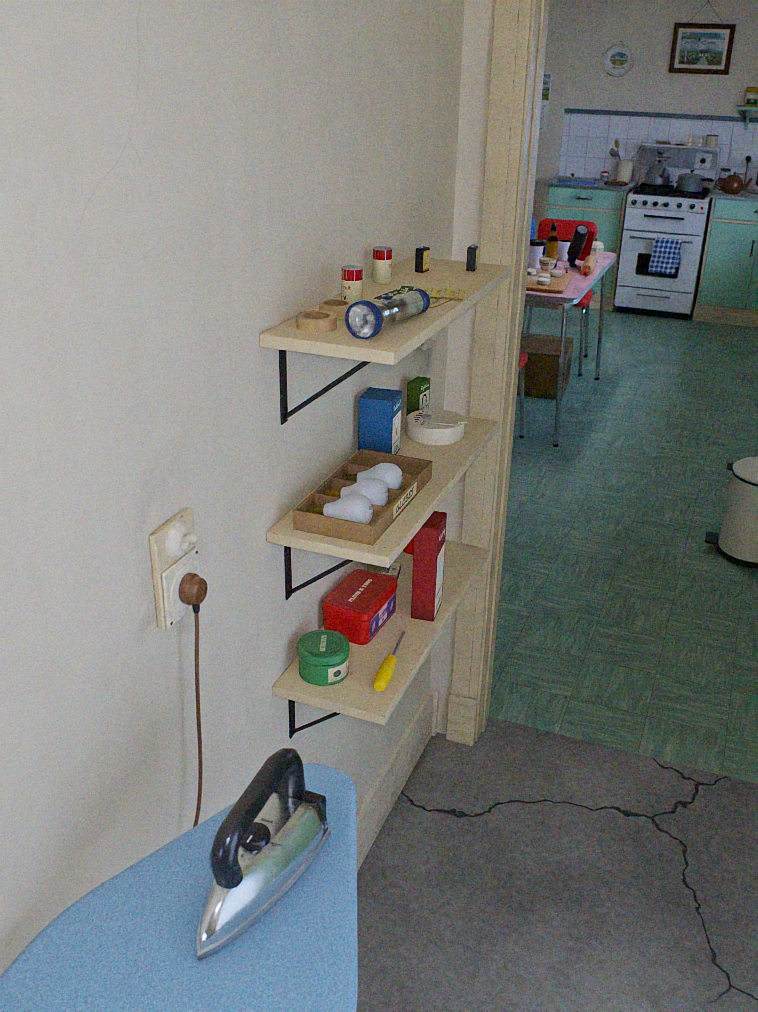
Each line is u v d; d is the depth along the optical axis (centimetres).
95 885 122.1
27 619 100.3
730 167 699.2
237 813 105.3
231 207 123.7
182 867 114.6
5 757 100.9
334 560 181.4
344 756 208.4
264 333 137.3
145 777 129.3
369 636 175.7
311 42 135.8
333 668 163.0
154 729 129.3
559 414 466.2
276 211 135.3
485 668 263.1
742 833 240.1
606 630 324.0
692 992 198.7
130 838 128.4
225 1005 98.0
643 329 677.6
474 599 249.0
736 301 688.3
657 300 699.2
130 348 108.8
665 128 705.0
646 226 681.0
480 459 232.1
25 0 84.4
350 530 147.6
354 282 150.5
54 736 108.4
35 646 102.4
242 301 130.9
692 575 359.3
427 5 174.9
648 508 411.4
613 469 449.0
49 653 104.8
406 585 195.5
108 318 104.0
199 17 109.5
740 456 466.8
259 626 155.1
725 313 694.0
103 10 94.2
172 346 116.8
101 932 105.8
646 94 701.2
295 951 104.2
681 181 669.3
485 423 196.3
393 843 235.3
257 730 161.8
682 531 392.2
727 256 678.4
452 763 262.2
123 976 100.8
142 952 103.6
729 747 270.2
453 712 266.2
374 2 153.2
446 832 239.0
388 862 229.7
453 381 228.5
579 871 228.2
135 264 106.8
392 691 163.3
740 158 692.6
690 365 601.7
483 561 206.8
